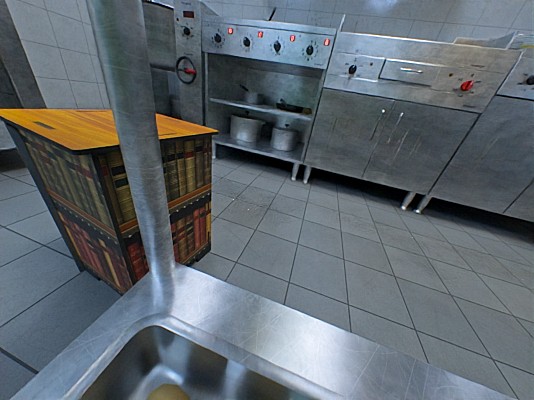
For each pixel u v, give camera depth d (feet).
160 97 6.286
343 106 3.497
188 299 0.997
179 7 3.741
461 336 1.811
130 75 0.610
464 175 3.400
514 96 2.776
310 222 3.117
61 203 1.326
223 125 5.274
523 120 2.876
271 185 4.155
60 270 1.745
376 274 2.337
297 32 3.206
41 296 1.533
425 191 3.702
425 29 4.420
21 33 3.727
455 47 2.739
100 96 5.291
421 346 1.670
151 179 0.801
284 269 2.175
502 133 3.009
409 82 3.046
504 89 2.774
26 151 1.214
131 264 1.293
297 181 4.606
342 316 1.794
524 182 3.191
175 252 1.672
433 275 2.486
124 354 0.632
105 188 0.958
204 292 1.044
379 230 3.245
